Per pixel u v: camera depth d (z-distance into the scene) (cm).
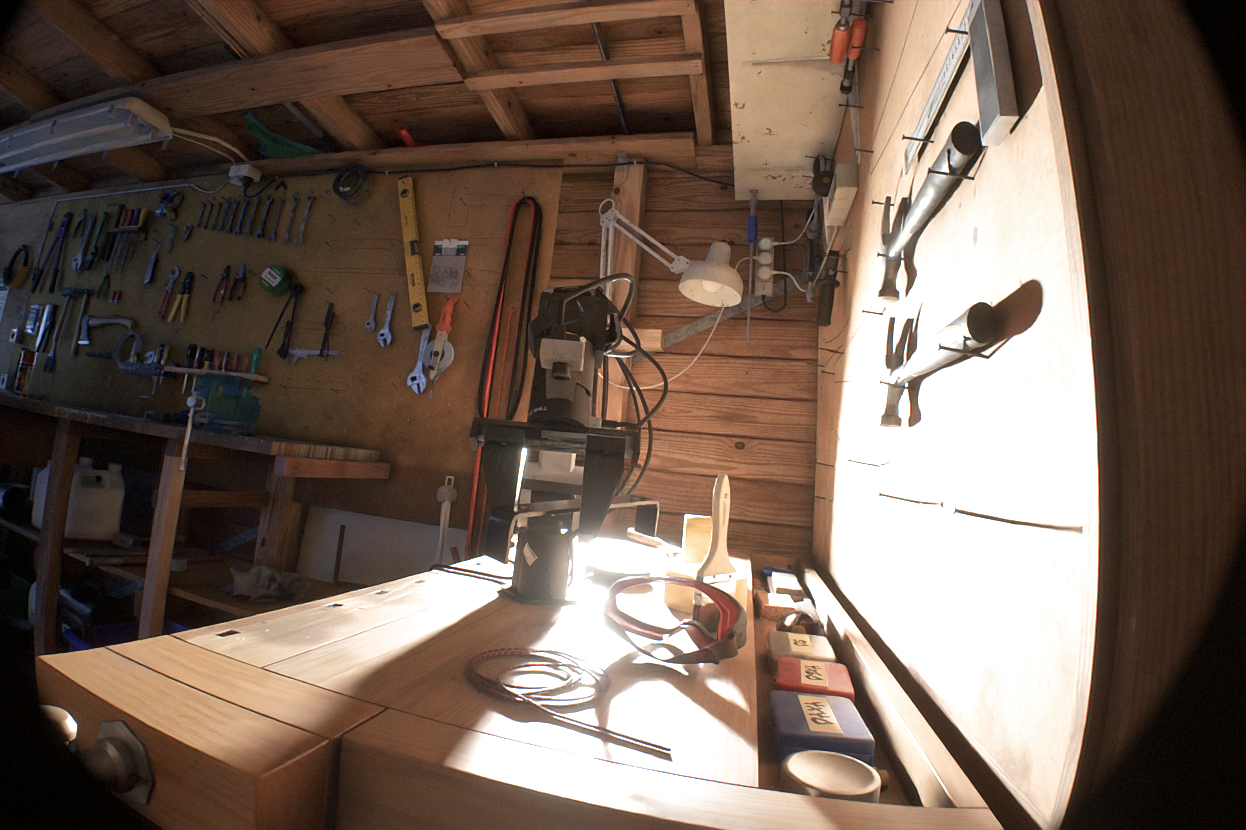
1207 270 27.1
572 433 51.1
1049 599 33.0
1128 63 30.6
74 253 257.5
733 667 57.3
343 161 216.8
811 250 173.4
